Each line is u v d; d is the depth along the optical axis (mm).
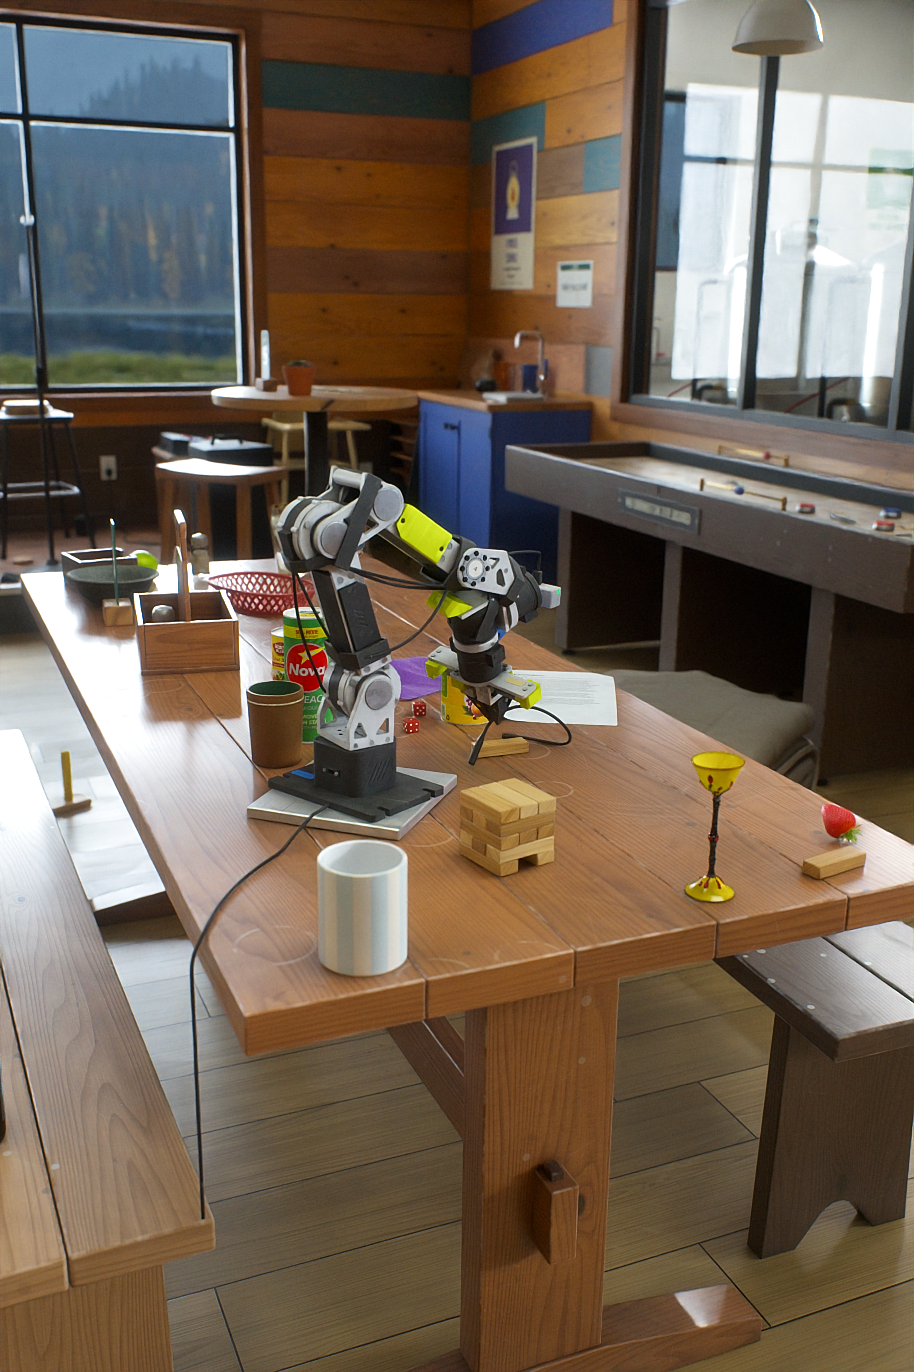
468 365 7097
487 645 1647
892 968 1845
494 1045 1479
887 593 3336
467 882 1393
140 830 1589
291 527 1469
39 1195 1357
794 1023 1755
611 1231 1979
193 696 2030
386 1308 1823
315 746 1582
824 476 4508
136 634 2294
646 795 1646
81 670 2163
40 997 1740
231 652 2163
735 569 4431
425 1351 1749
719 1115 2265
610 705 2009
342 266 6912
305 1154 2148
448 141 6961
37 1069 1578
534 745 1825
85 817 3524
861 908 1385
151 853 1526
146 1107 1507
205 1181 2080
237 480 4581
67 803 3566
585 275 6006
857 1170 1949
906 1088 1943
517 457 5238
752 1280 1884
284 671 1819
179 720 1914
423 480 6733
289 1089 2324
